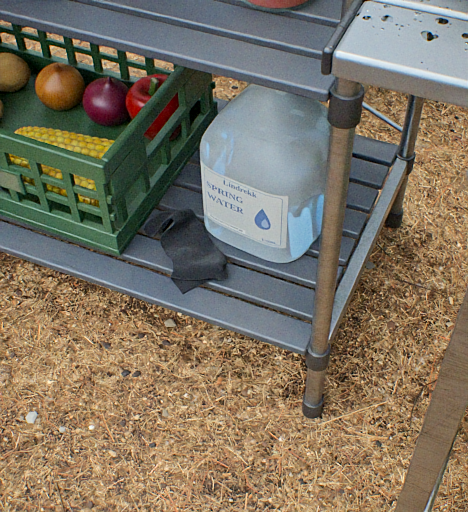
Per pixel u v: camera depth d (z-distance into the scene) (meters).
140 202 1.065
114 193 0.984
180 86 1.062
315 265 1.041
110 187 0.976
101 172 0.942
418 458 0.646
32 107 1.241
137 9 0.752
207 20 0.737
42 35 1.244
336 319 0.990
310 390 1.020
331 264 0.828
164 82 1.036
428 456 0.638
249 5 0.759
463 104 0.357
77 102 1.221
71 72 1.204
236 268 1.041
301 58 0.696
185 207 1.113
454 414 0.581
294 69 0.686
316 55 0.706
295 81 0.676
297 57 0.697
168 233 1.073
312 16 0.740
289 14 0.748
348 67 0.367
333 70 0.372
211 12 0.745
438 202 1.319
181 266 1.020
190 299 1.009
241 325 0.982
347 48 0.367
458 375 0.546
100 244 1.056
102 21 0.738
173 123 1.083
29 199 1.112
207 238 1.068
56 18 0.743
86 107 1.181
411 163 1.179
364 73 0.366
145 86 1.141
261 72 0.684
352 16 0.385
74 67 1.263
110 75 1.244
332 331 0.979
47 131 1.140
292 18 0.737
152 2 0.758
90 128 1.206
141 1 0.759
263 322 0.984
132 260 1.060
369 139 1.197
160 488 1.006
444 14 0.387
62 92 1.196
